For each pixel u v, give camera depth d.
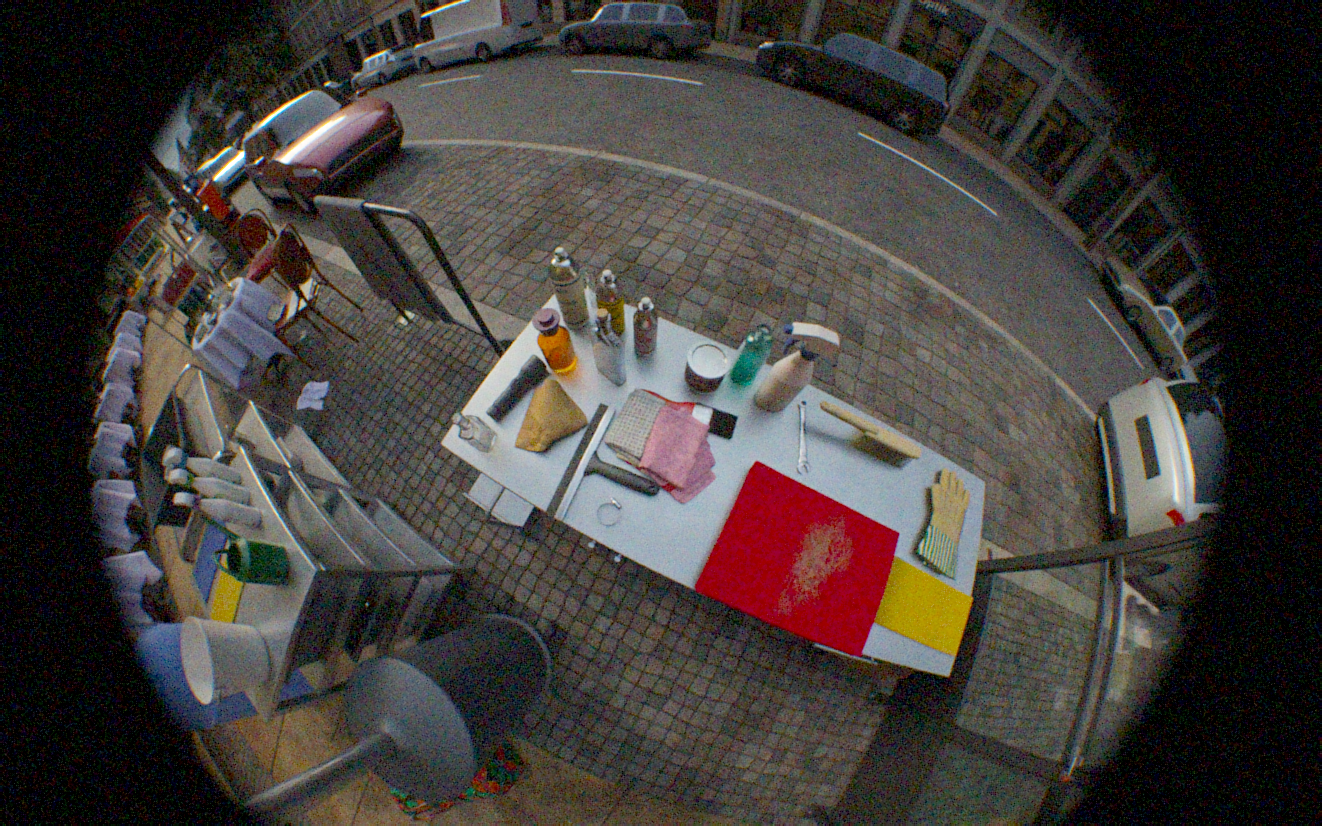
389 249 1.028
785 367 0.563
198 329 0.964
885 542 0.542
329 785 0.199
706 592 0.506
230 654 0.262
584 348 0.734
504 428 0.650
